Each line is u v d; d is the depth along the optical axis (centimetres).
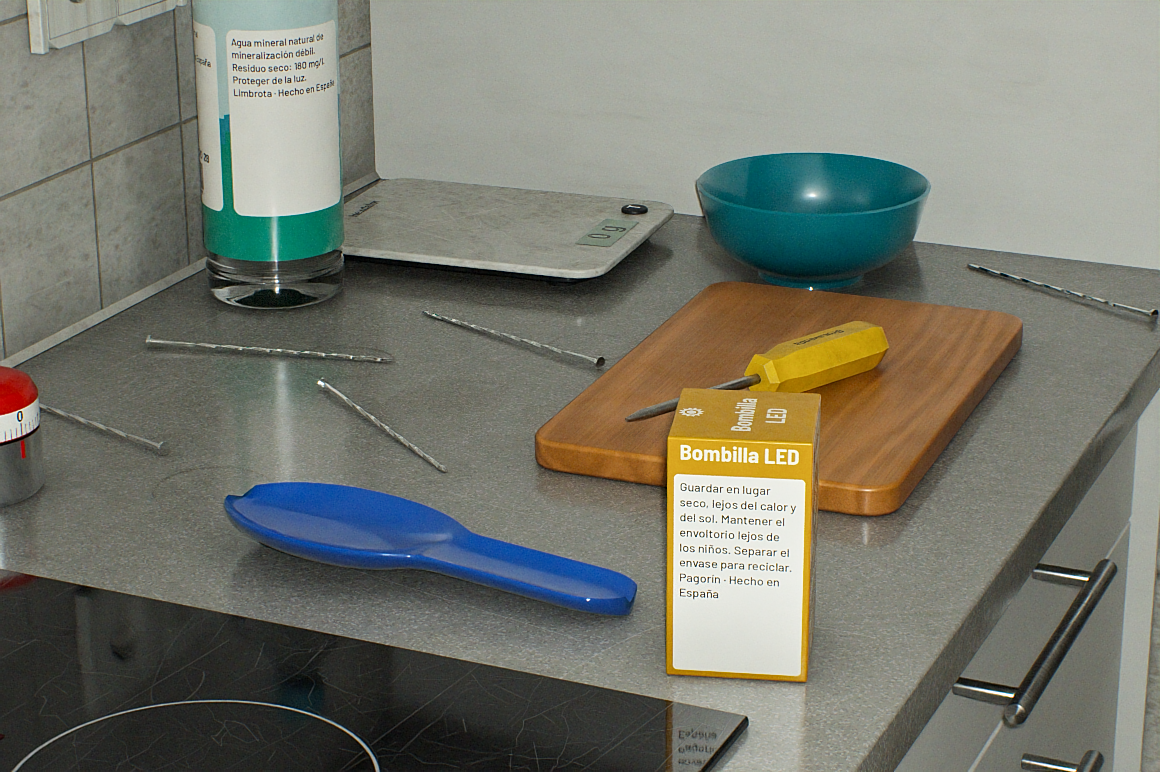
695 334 151.5
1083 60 166.1
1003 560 124.7
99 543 127.4
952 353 148.0
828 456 133.1
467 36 184.0
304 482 130.5
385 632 117.6
